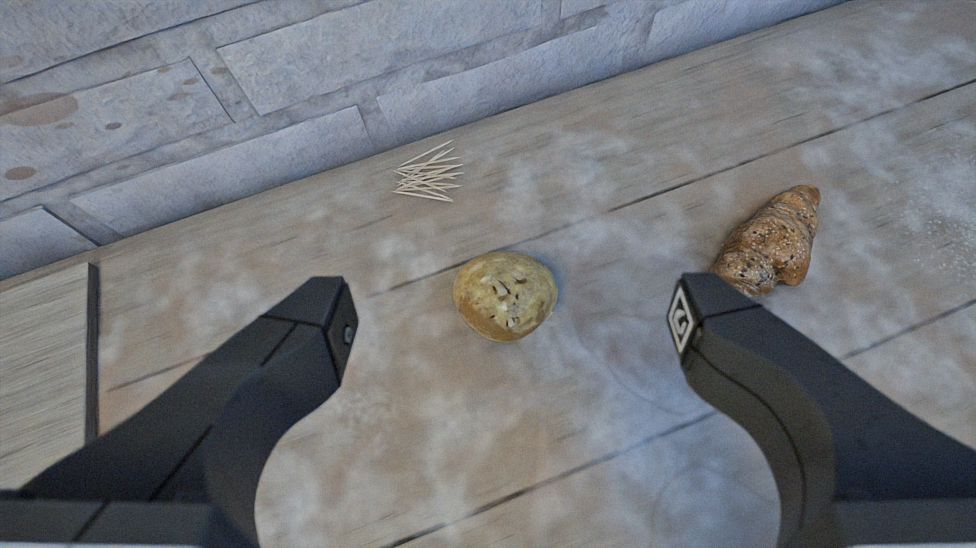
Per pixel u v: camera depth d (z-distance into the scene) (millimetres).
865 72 524
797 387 96
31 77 358
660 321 410
